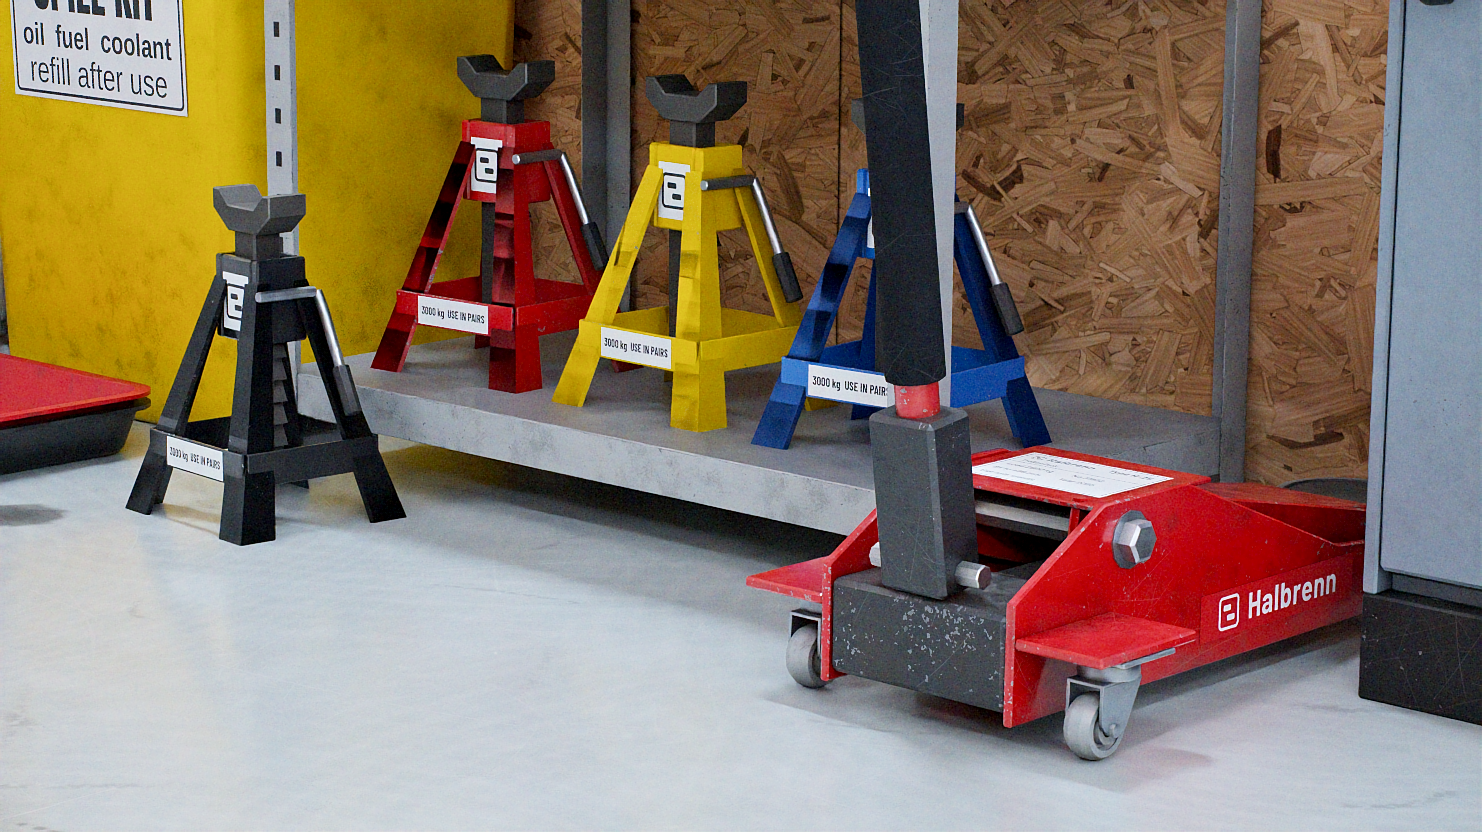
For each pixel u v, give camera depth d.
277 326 3.107
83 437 3.366
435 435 3.177
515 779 2.390
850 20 3.366
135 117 3.480
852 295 3.414
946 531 2.454
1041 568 2.450
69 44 3.531
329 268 3.495
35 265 3.639
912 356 2.425
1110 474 2.597
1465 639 2.533
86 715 2.534
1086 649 2.405
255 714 2.539
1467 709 2.540
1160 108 3.131
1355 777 2.410
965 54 3.275
